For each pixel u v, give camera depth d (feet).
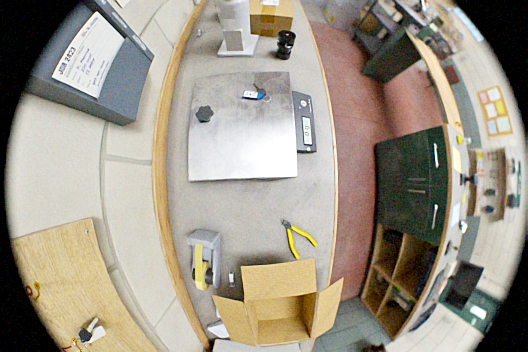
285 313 1.421
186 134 1.281
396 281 2.959
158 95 1.058
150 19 0.465
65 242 0.196
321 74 1.305
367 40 3.523
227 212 1.339
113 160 0.649
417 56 1.934
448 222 1.508
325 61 4.154
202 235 1.191
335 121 4.292
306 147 1.232
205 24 1.180
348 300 4.631
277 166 1.194
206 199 1.324
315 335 1.026
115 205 0.662
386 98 4.336
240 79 1.137
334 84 4.221
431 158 2.025
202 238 1.131
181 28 0.983
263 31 1.156
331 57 4.151
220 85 1.131
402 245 3.001
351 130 4.331
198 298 1.376
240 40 1.034
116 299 0.410
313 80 1.306
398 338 1.721
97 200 0.504
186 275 1.354
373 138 4.384
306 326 1.228
